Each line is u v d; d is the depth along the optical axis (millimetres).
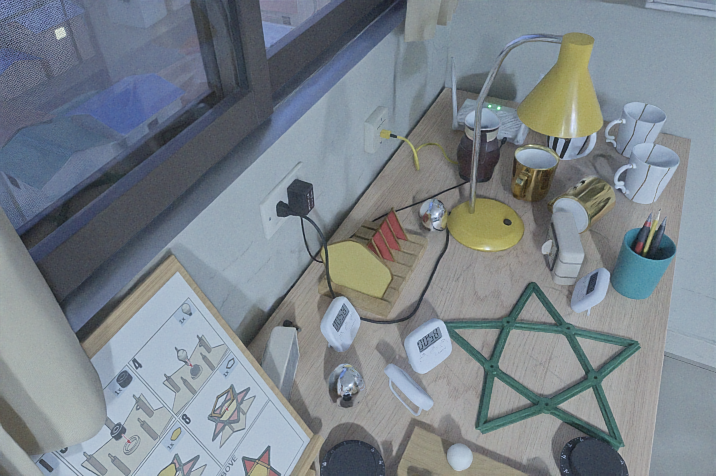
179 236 705
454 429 817
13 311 396
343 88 1002
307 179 978
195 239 737
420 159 1298
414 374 885
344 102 1022
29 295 402
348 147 1096
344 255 942
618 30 1292
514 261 1058
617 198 1184
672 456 1547
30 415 471
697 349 1735
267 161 842
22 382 445
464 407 842
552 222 1037
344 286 994
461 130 1372
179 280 653
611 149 1312
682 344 1748
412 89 1335
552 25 1348
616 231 1112
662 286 1007
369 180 1252
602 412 828
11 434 483
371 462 746
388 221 1023
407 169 1271
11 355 423
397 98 1262
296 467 749
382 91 1170
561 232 1002
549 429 814
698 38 1231
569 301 986
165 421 620
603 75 1367
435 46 1397
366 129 1135
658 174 1105
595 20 1300
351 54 985
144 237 655
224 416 678
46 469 524
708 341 1708
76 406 488
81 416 498
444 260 1063
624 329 940
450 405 845
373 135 1137
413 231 1123
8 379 439
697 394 1683
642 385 864
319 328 953
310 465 782
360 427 822
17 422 473
